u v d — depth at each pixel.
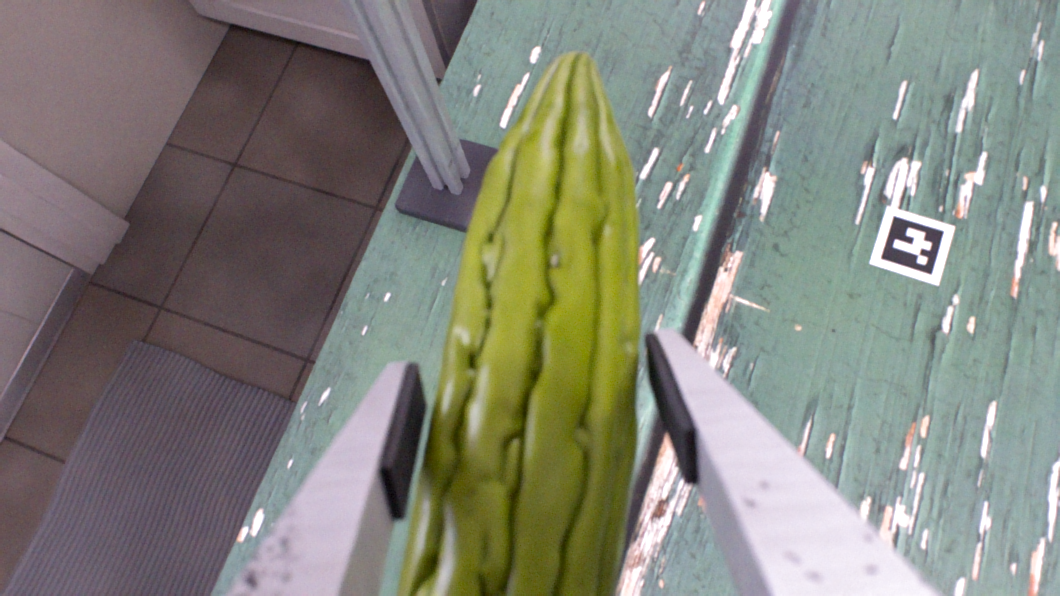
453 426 0.118
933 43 0.484
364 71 1.432
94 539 1.199
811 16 0.499
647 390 0.434
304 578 0.082
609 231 0.125
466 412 0.115
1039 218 0.442
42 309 1.274
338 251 1.321
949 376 0.420
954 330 0.427
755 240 0.455
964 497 0.400
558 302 0.117
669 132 0.483
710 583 0.399
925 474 0.406
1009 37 0.480
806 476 0.088
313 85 1.433
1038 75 0.470
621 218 0.128
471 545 0.109
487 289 0.123
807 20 0.498
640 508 0.414
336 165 1.375
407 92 0.364
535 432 0.111
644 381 0.436
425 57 0.360
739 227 0.459
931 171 0.458
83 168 1.262
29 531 1.221
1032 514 0.394
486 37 0.519
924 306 0.433
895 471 0.407
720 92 0.488
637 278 0.131
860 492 0.406
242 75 1.456
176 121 1.436
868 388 0.422
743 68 0.492
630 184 0.137
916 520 0.399
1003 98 0.468
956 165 0.457
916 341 0.428
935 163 0.459
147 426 1.249
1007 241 0.440
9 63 1.081
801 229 0.455
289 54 1.461
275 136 1.406
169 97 1.399
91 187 1.291
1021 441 0.406
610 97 0.495
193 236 1.358
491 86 0.507
